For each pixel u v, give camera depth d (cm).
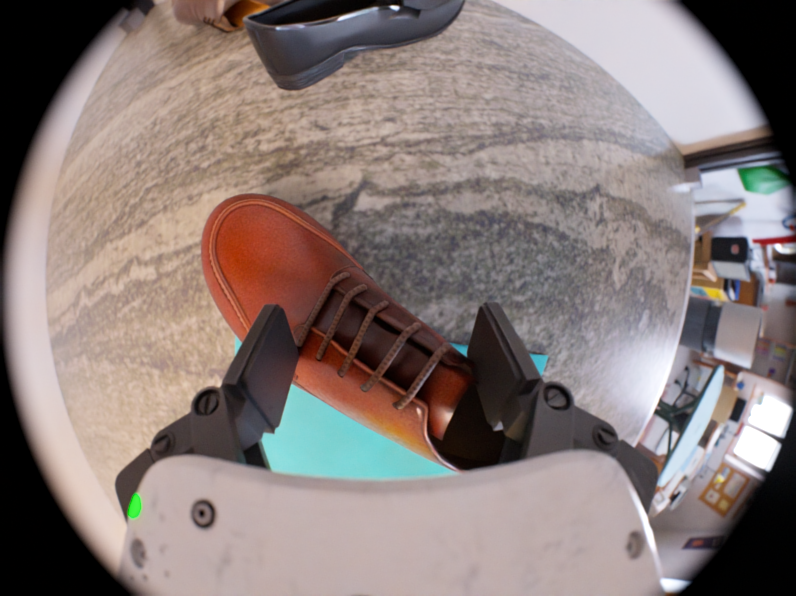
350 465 23.5
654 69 14.4
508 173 21.7
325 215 20.1
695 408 53.9
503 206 22.1
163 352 19.2
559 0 13.0
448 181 21.1
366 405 9.1
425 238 21.5
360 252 21.0
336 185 19.9
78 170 12.2
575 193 23.0
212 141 17.2
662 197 25.7
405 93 19.3
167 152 16.2
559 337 25.0
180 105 15.4
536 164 22.0
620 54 16.4
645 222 25.4
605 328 26.2
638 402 30.7
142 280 17.8
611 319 26.2
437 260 21.9
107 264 16.3
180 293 18.8
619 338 27.0
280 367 8.1
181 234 18.1
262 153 18.4
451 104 20.0
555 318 24.6
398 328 8.8
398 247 21.3
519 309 23.7
